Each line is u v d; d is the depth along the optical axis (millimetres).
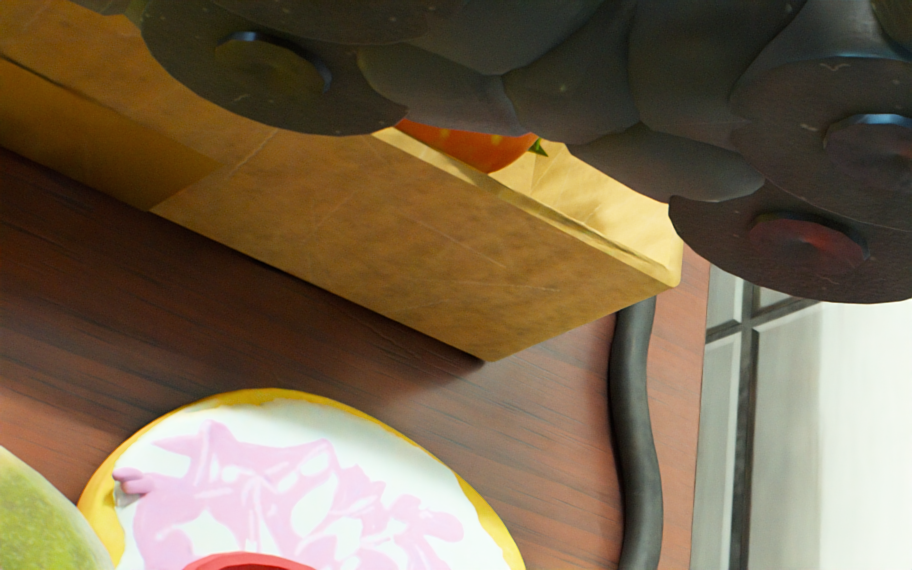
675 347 381
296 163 283
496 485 332
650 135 104
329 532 291
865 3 95
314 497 291
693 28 98
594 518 347
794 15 97
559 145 354
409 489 306
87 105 267
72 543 198
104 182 286
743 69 98
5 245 274
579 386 356
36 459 266
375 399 318
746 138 102
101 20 251
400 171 287
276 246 304
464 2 96
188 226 298
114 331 284
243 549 278
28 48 256
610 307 321
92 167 282
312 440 295
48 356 273
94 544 203
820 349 399
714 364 418
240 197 292
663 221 322
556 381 352
